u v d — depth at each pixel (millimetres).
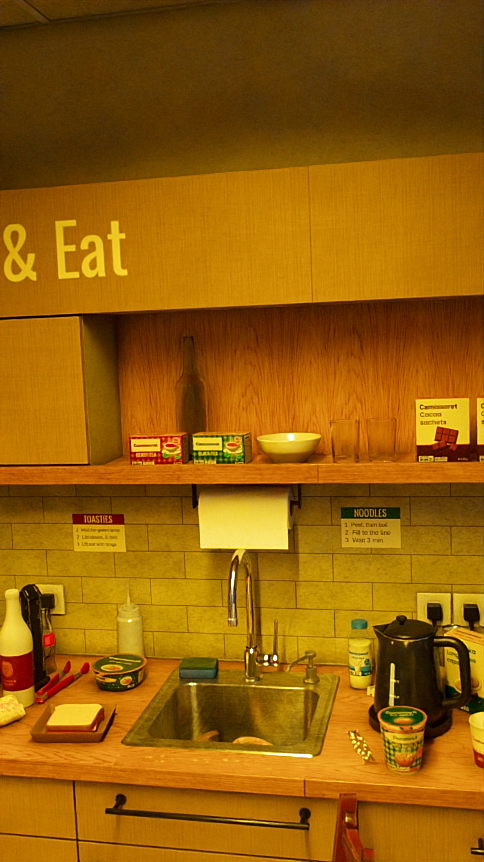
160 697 2127
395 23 2096
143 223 2021
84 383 2106
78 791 1852
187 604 2360
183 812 1806
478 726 1767
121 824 1839
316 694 2120
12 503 2434
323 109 2153
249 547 2142
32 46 2288
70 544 2411
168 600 2370
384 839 1722
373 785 1689
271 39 2160
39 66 2290
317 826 1749
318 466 2001
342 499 2239
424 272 1903
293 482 2017
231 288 1996
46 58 2284
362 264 1929
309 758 1799
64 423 2118
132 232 2029
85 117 2280
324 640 2292
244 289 1990
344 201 1922
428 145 2112
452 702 1890
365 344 2192
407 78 2104
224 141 2212
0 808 1896
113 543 2383
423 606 2218
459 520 2184
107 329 2261
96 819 1850
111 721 2011
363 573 2250
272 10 2152
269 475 2027
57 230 2066
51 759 1840
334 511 2247
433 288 1903
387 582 2239
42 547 2430
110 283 2054
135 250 2033
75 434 2116
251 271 1982
